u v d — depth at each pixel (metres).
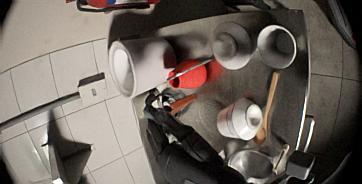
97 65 0.670
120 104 0.766
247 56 0.335
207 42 0.503
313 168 1.001
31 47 0.457
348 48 0.608
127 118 0.798
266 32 0.283
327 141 0.880
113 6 0.603
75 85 0.612
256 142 0.463
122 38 0.708
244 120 0.382
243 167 0.536
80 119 0.640
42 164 0.507
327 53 0.770
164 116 0.235
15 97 0.421
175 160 0.200
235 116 0.392
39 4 0.436
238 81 0.466
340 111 0.762
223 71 0.495
